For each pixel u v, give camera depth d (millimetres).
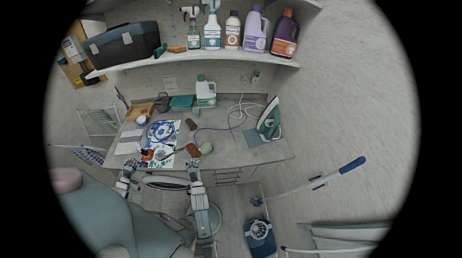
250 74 821
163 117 773
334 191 354
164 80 747
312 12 353
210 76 801
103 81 583
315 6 297
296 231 547
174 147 622
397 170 136
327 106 412
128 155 539
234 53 493
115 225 54
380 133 197
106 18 315
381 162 187
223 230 948
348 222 250
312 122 513
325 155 429
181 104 773
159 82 751
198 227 291
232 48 547
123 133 629
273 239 747
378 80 187
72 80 454
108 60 357
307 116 547
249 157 628
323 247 282
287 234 635
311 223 443
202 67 736
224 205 1138
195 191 347
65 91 431
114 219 55
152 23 381
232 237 902
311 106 512
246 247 832
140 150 493
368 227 154
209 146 594
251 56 482
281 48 513
